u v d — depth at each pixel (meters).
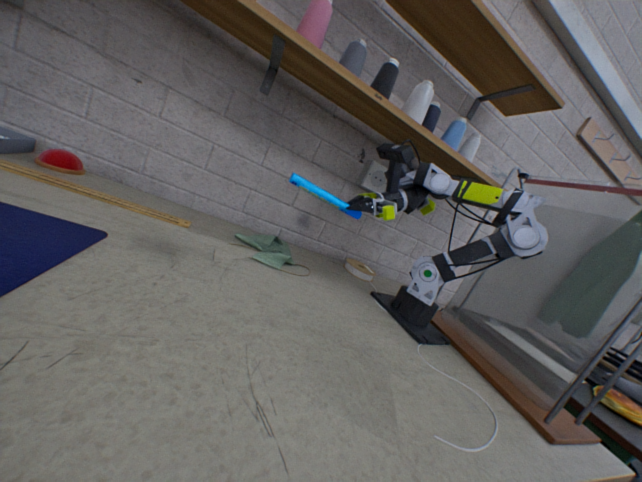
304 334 0.344
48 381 0.165
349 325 0.428
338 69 0.476
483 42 0.589
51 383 0.165
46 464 0.132
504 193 0.489
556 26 0.784
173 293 0.300
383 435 0.248
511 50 0.574
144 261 0.332
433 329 0.575
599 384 0.874
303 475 0.183
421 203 0.595
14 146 0.443
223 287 0.360
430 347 0.498
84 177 0.494
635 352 0.420
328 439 0.217
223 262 0.430
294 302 0.414
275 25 0.424
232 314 0.314
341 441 0.221
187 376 0.212
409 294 0.561
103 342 0.206
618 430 0.598
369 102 0.539
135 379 0.191
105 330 0.216
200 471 0.158
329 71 0.487
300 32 0.464
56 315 0.209
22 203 0.327
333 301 0.489
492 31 0.551
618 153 1.081
